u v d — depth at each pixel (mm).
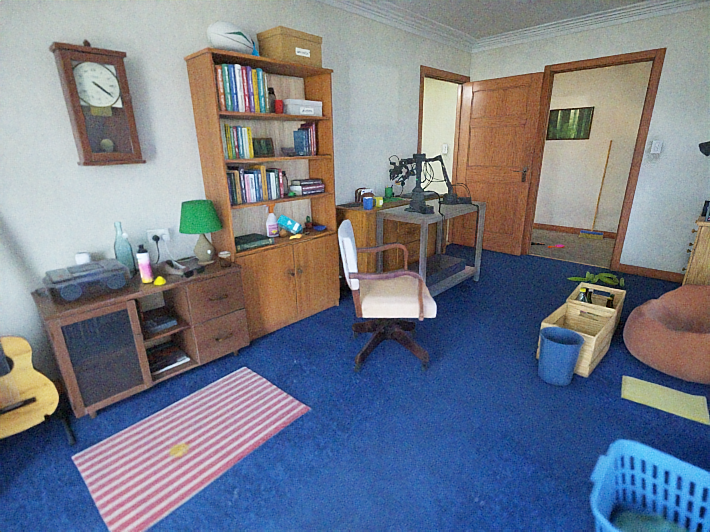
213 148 2183
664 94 3292
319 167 2873
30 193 1808
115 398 1864
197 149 2336
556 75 5178
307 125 2732
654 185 3488
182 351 2302
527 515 1343
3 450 1677
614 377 2120
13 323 1863
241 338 2336
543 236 5347
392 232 3251
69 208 1930
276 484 1484
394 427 1773
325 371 2225
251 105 2252
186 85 2213
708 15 2999
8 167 1733
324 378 2158
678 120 3268
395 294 2095
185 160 2298
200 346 2143
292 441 1700
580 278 3582
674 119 3285
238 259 2336
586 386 2047
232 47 2109
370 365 2278
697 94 3148
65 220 1928
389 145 3658
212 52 1983
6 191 1745
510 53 4083
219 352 2242
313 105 2613
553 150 5425
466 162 4603
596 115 4966
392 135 3659
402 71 3571
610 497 1286
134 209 2150
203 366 2298
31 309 1903
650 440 1670
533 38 3888
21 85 1708
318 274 2866
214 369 2265
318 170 2890
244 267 2380
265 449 1657
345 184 3333
